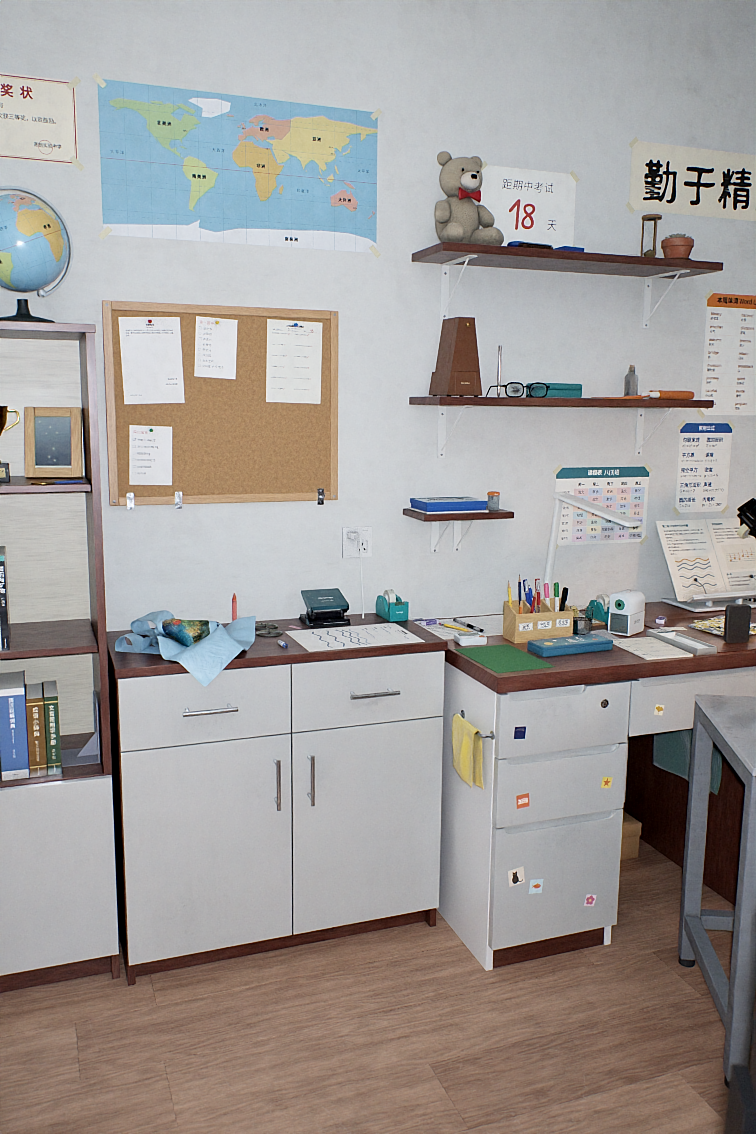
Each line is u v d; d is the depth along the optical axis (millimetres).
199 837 2209
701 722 2191
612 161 2710
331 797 2310
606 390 2826
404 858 2409
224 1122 1811
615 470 2881
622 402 2609
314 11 2361
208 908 2246
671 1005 2178
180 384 2384
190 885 2220
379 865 2387
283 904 2312
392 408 2602
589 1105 1864
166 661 2139
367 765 2329
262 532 2532
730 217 2876
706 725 2146
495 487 2751
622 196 2739
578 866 2317
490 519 2762
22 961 2152
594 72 2647
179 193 2320
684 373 2911
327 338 2495
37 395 2262
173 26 2255
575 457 2827
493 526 2769
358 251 2497
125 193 2278
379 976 2277
